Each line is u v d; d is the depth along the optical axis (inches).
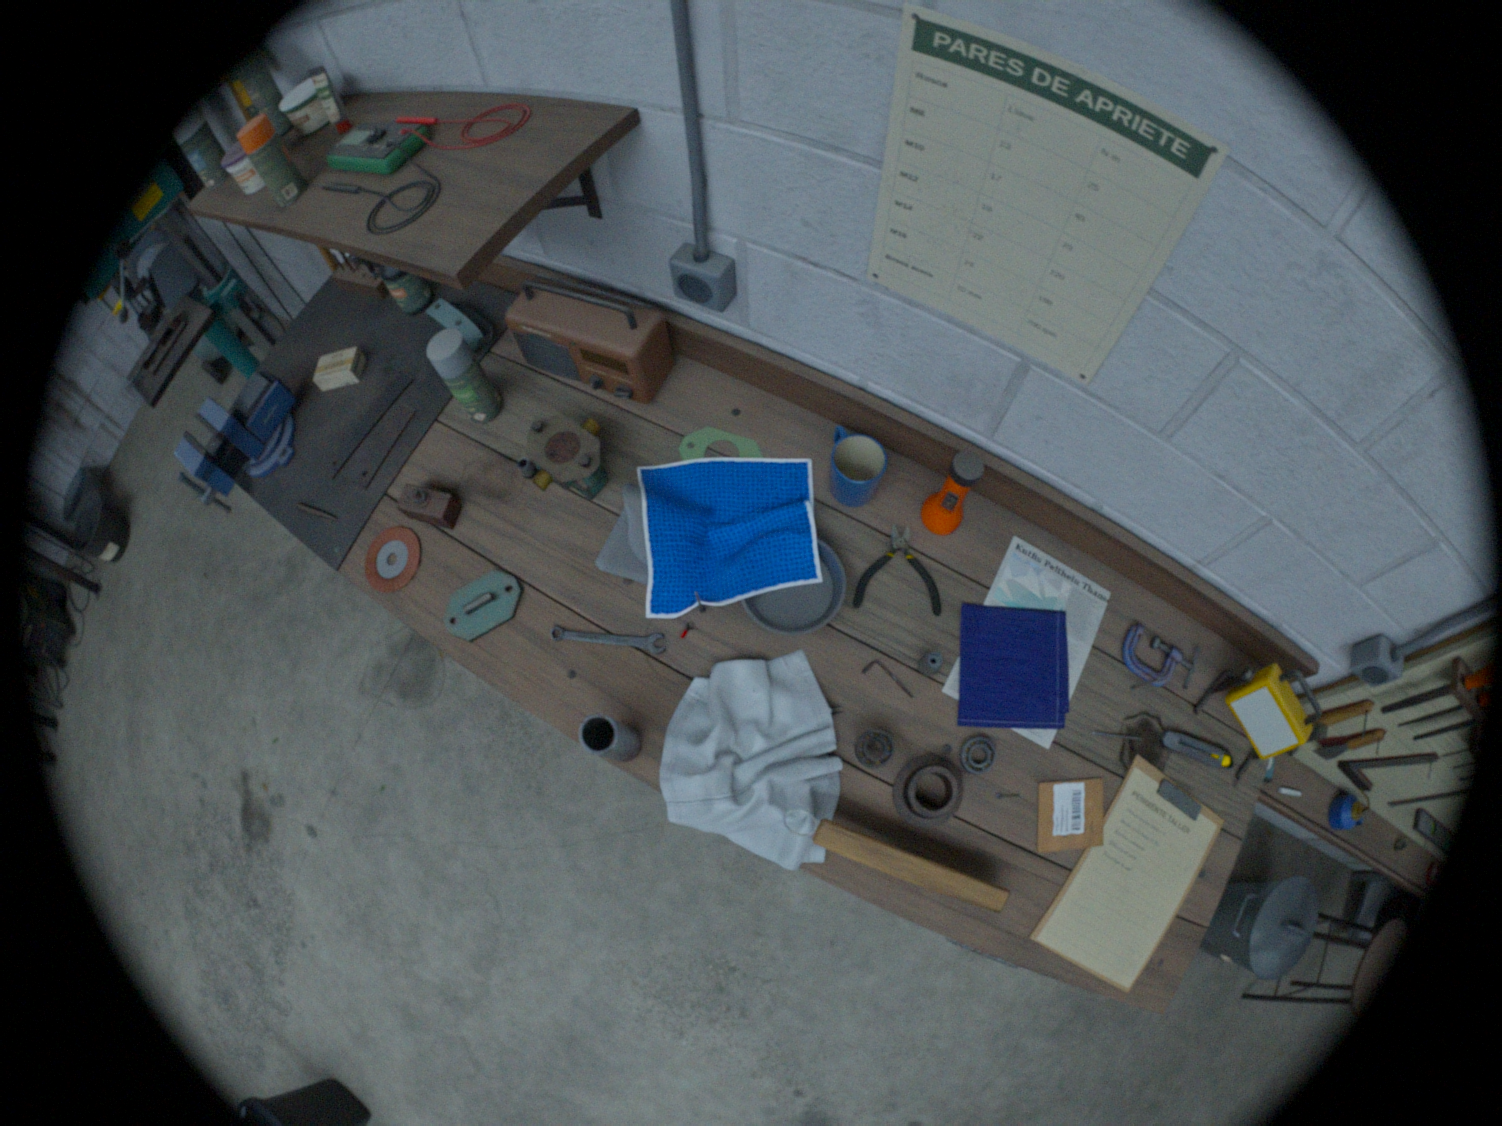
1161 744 35.44
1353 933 53.54
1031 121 17.81
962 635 37.85
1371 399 17.35
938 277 27.92
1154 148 15.74
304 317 47.38
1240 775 34.31
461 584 39.63
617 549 39.86
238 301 48.97
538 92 26.88
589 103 26.09
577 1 19.99
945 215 24.31
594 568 39.76
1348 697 32.22
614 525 40.53
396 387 43.82
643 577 38.85
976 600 38.72
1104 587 38.78
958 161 21.33
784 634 36.97
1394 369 15.29
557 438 38.63
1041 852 34.13
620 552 39.80
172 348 43.70
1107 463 32.93
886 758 34.85
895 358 35.45
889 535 40.06
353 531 40.70
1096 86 14.90
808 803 34.31
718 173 28.43
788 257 32.26
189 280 52.94
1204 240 17.89
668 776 35.69
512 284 45.23
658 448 41.98
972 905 33.54
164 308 55.77
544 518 40.79
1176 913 32.25
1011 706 36.62
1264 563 30.72
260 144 20.87
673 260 34.01
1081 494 36.75
